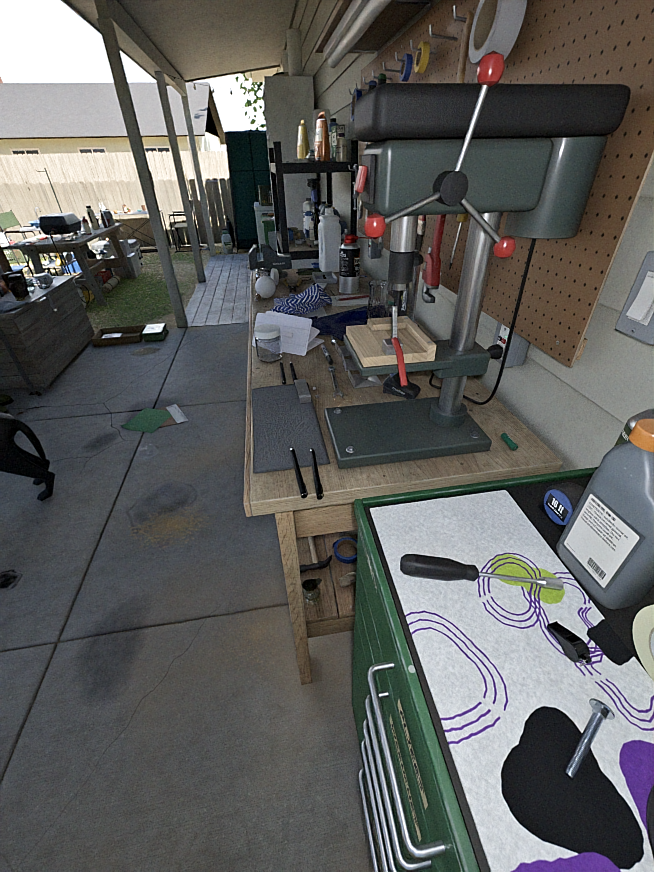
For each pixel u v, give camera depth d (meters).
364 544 0.572
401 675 0.430
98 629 1.422
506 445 0.824
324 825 0.991
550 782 0.339
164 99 4.422
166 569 1.628
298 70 3.121
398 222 0.597
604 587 0.458
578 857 0.302
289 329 1.235
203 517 1.865
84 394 2.899
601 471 0.444
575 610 0.467
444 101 0.475
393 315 0.629
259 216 6.155
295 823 0.995
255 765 1.092
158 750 1.124
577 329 0.672
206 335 3.859
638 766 0.347
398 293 0.674
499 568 0.517
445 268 1.141
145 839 0.976
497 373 1.035
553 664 0.418
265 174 6.819
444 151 0.512
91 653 1.352
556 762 0.350
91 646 1.372
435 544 0.551
